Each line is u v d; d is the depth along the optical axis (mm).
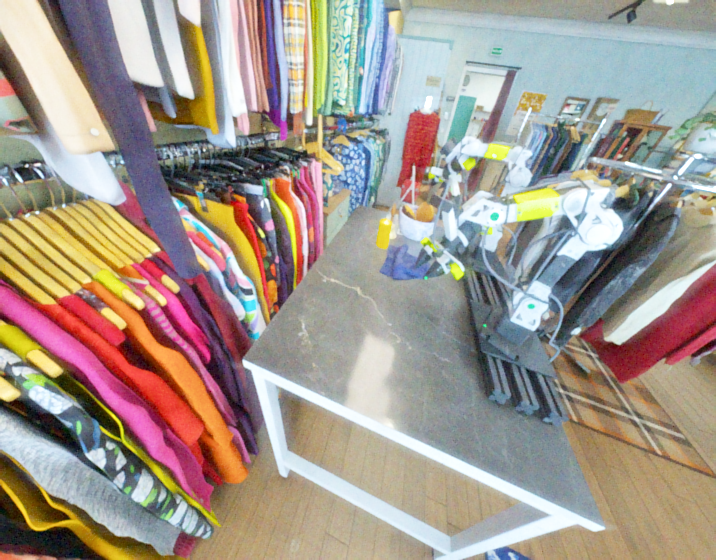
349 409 479
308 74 797
